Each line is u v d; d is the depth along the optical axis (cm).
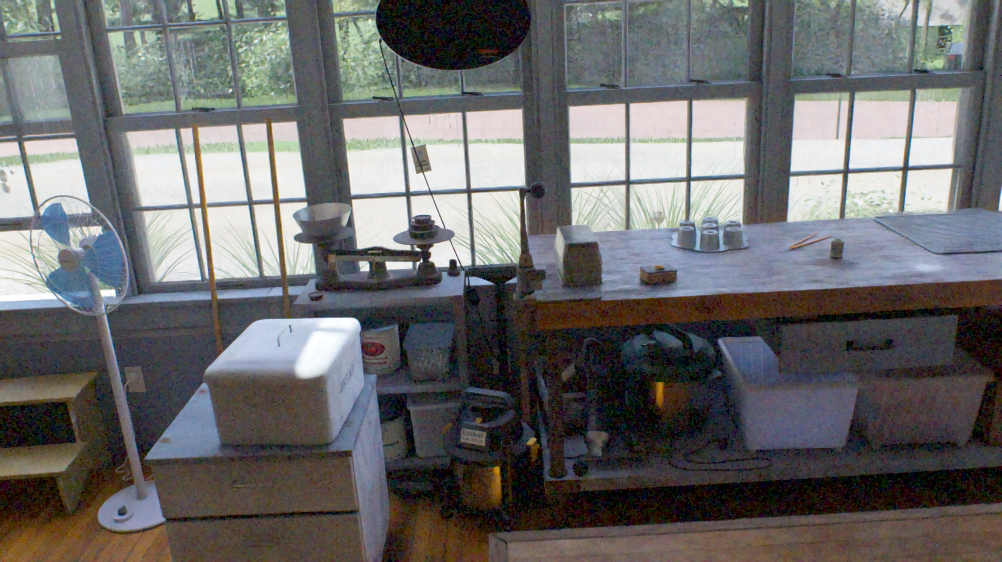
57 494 300.6
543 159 296.0
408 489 287.0
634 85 296.6
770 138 294.2
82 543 270.3
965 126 298.4
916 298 229.4
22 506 293.6
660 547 115.9
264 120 294.0
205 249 298.9
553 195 300.4
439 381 288.2
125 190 301.8
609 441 260.1
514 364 317.4
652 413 268.8
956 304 230.1
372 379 246.5
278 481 210.5
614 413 283.8
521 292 232.2
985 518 117.5
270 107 295.9
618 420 277.2
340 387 216.0
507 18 279.5
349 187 303.2
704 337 314.5
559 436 247.7
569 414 278.4
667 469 252.9
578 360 280.3
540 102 289.3
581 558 114.5
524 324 232.9
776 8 279.6
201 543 216.6
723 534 117.9
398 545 261.8
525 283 229.0
